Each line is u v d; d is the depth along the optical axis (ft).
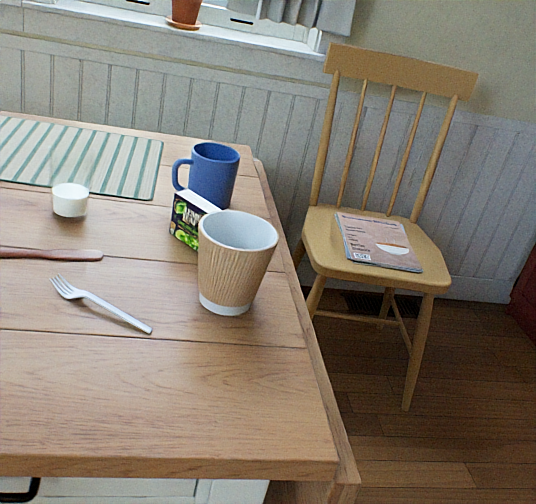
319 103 6.148
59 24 5.359
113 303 2.388
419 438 5.461
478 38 6.020
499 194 7.061
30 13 5.278
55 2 5.329
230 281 2.346
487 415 5.932
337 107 6.198
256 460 1.861
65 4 5.394
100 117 5.903
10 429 1.768
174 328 2.330
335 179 6.644
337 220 5.653
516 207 7.196
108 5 5.721
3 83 5.603
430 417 5.736
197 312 2.449
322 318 6.805
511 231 7.378
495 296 7.863
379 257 5.120
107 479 2.056
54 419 1.833
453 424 5.717
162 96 5.882
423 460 5.237
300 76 5.922
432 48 6.007
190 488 2.144
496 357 6.839
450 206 7.053
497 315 7.663
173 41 5.575
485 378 6.452
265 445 1.914
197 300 2.521
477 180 6.915
